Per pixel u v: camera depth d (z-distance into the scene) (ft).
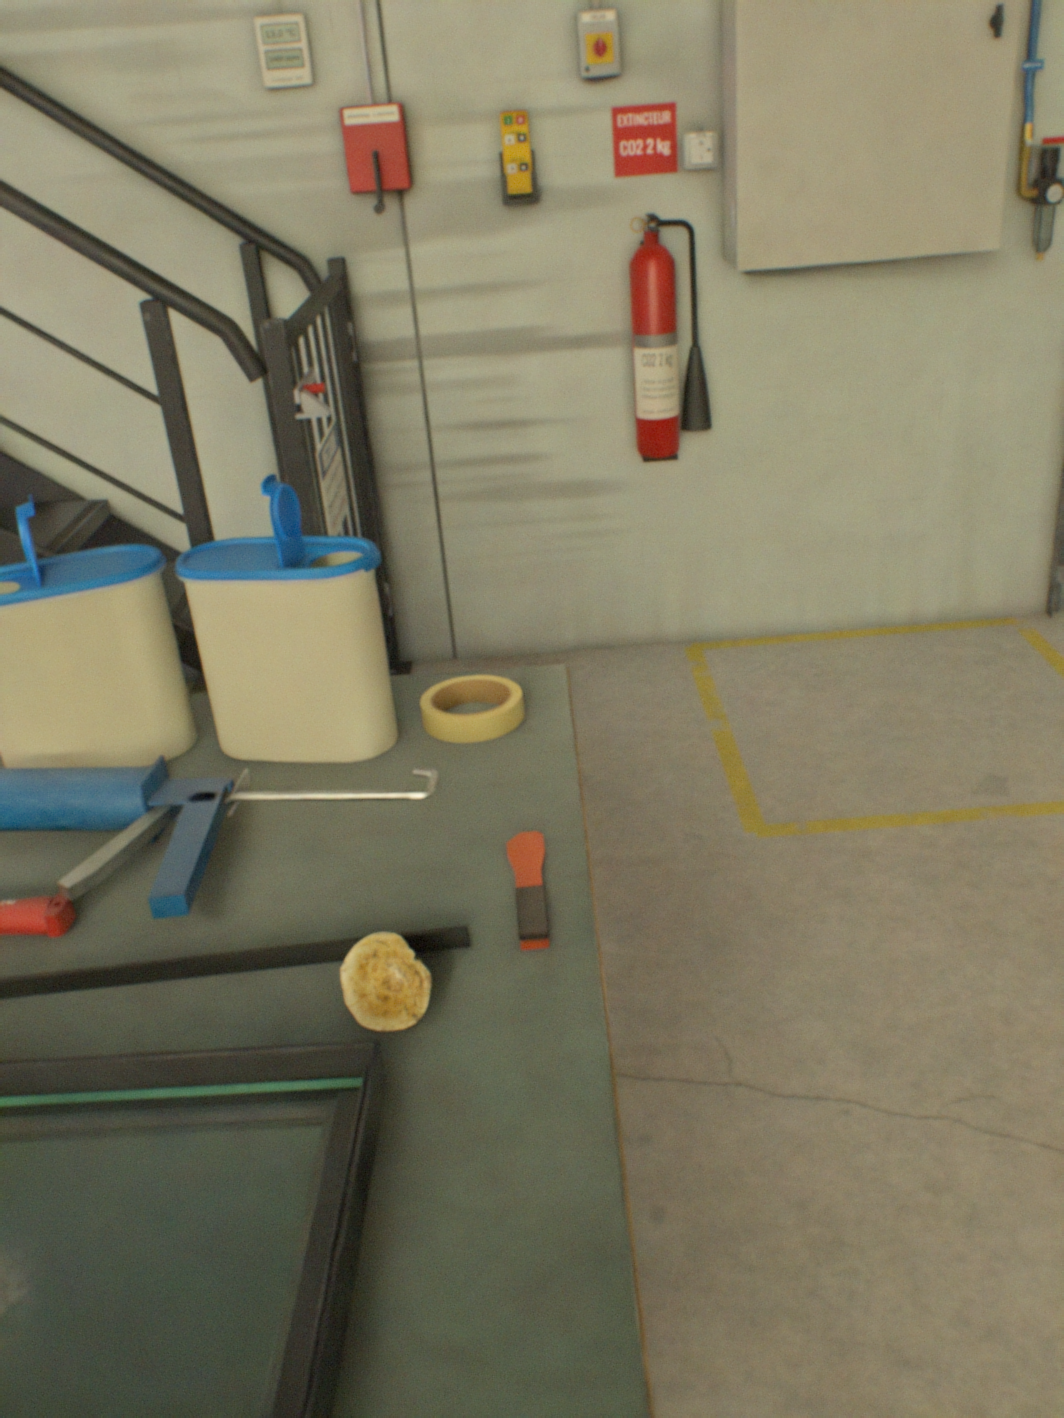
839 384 10.343
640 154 9.504
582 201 9.643
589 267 9.863
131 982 2.906
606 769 9.329
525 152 9.342
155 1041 2.728
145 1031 2.761
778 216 9.109
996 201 9.113
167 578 10.286
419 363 10.178
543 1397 1.918
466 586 11.032
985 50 8.668
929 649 10.807
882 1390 4.807
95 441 10.348
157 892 3.025
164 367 7.082
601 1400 1.907
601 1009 2.715
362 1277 2.139
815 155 8.933
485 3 9.024
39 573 3.721
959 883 7.717
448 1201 2.273
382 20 9.073
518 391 10.280
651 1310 5.194
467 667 11.184
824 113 8.813
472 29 9.095
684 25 9.129
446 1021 2.717
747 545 10.948
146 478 10.502
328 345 8.901
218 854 3.401
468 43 9.135
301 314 7.822
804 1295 5.204
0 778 3.494
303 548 3.747
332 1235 2.078
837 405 10.420
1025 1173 5.686
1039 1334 4.968
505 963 2.883
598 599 11.129
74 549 9.538
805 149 8.913
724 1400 4.817
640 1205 5.683
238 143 9.381
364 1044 2.503
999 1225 5.444
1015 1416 4.677
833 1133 5.983
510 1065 2.579
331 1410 1.914
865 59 8.668
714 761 9.318
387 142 9.204
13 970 2.998
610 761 9.435
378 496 10.639
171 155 9.402
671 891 7.865
